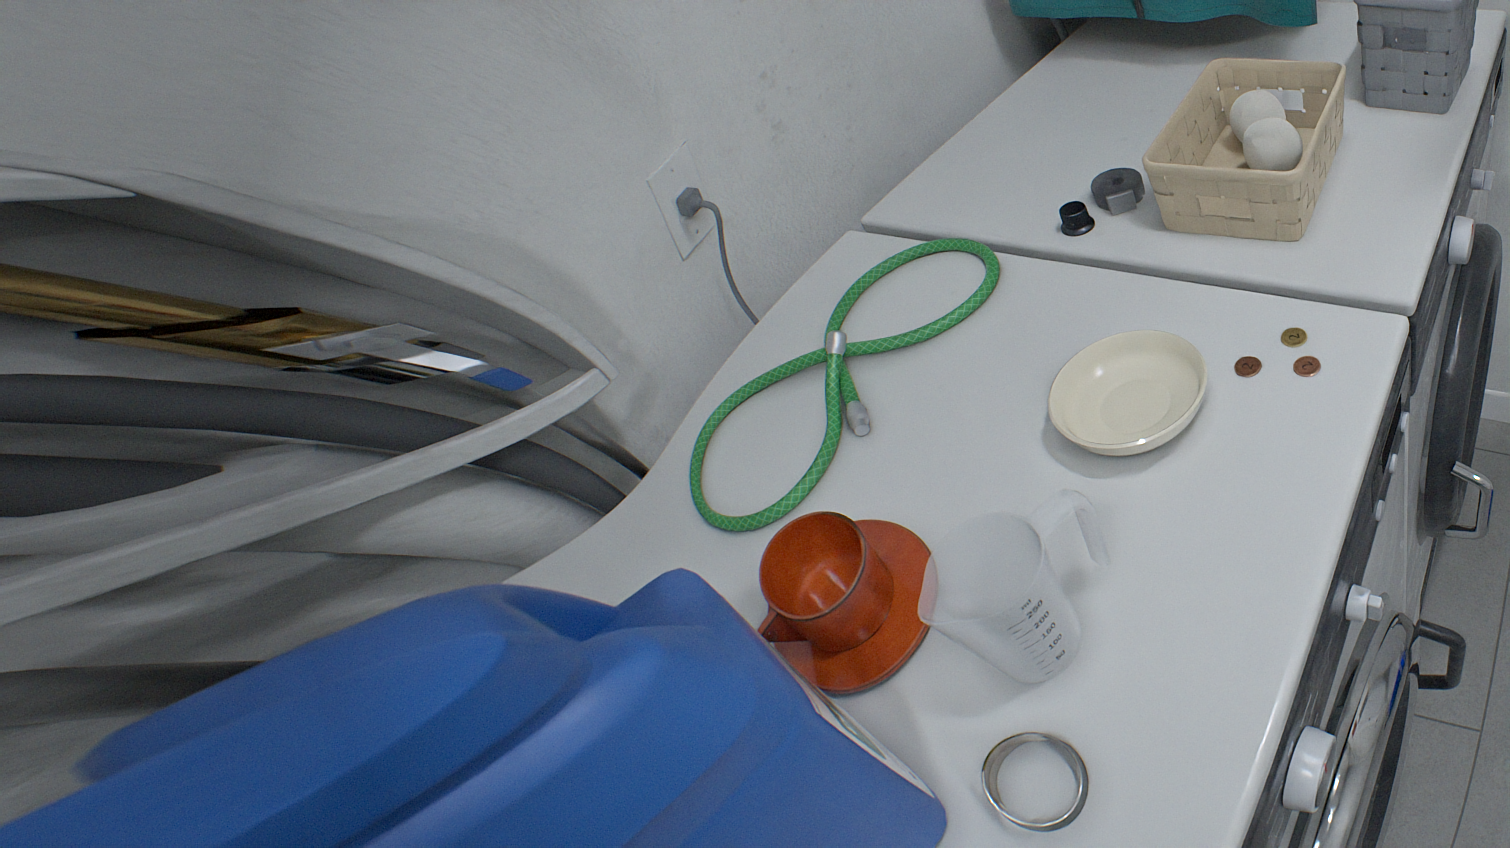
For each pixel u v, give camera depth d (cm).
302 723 23.4
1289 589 54.9
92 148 54.3
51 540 53.7
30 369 54.5
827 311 81.6
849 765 34.6
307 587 60.9
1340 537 58.1
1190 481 62.2
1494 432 183.9
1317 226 85.2
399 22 58.0
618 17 64.8
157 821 22.5
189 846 21.9
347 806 22.5
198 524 53.3
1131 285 80.5
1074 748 48.0
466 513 59.2
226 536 53.6
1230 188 79.9
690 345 80.3
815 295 83.8
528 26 61.0
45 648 58.0
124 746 27.8
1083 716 49.5
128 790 23.2
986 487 63.4
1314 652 54.5
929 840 41.1
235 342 53.9
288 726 23.4
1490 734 135.9
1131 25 128.8
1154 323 76.0
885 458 66.4
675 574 36.5
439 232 59.1
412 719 22.7
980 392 71.2
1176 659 51.9
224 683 28.7
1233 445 64.4
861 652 52.0
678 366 78.5
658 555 58.9
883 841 37.3
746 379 74.9
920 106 112.0
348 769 22.2
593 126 64.2
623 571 57.9
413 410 56.4
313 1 56.7
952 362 74.3
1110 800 45.4
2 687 55.5
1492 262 115.0
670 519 61.8
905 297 82.1
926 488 63.8
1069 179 96.1
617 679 25.4
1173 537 58.7
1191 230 85.7
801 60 90.3
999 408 69.6
